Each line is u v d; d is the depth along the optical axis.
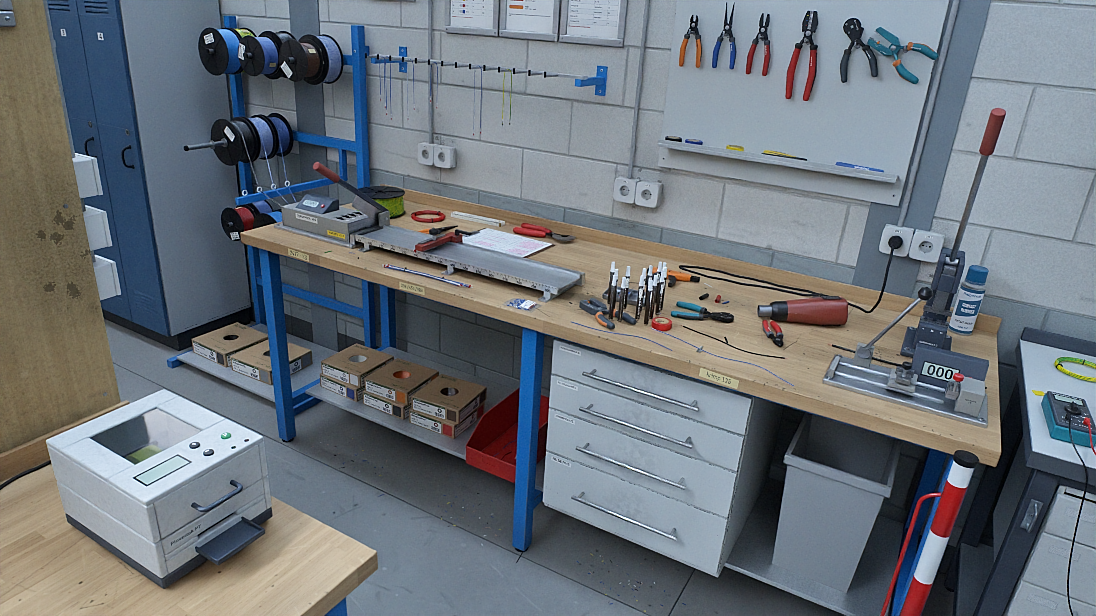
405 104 2.956
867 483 1.865
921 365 1.714
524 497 2.312
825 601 2.000
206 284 3.623
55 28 3.177
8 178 1.204
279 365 2.766
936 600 2.301
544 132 2.668
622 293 1.953
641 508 2.101
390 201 2.787
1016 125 1.920
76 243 1.332
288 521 1.240
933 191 2.070
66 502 1.158
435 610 2.154
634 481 2.083
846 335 2.008
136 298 3.547
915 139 2.051
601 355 2.002
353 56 2.926
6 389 1.284
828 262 2.293
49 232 1.285
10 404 1.296
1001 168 1.970
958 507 1.465
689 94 2.331
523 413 2.199
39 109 1.220
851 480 1.885
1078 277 1.956
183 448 1.125
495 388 3.020
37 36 1.189
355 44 2.901
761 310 2.059
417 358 3.231
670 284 2.264
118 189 3.318
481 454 2.457
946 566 2.405
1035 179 1.937
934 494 1.491
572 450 2.165
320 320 3.663
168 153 3.271
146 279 3.438
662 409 1.965
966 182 2.024
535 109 2.657
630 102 2.461
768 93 2.206
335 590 1.112
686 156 2.403
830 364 1.802
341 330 3.612
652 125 2.447
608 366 2.002
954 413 1.603
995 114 1.499
